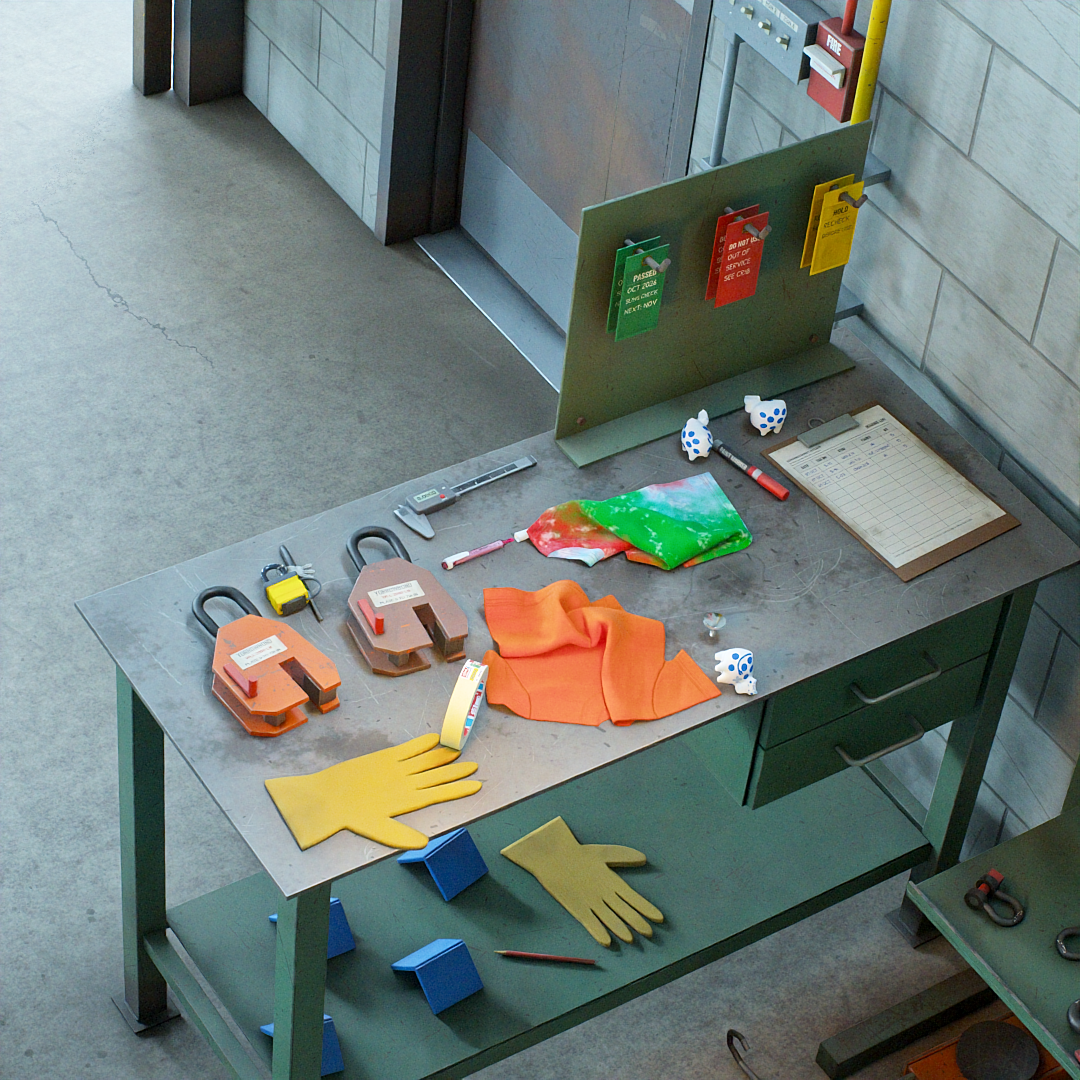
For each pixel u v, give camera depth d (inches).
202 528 204.55
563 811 176.45
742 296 161.04
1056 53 153.48
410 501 157.61
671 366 164.69
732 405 166.72
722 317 164.47
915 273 171.13
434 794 142.50
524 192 221.00
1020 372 165.51
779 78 176.51
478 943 168.22
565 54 209.24
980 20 158.06
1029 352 164.18
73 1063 169.44
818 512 160.94
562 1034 174.57
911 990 179.46
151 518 204.82
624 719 147.26
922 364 173.55
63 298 222.12
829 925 182.83
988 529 160.99
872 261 174.50
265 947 166.50
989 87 159.36
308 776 142.59
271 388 216.44
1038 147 157.44
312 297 224.90
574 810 176.59
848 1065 173.23
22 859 180.66
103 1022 171.91
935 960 181.43
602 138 208.69
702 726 162.17
